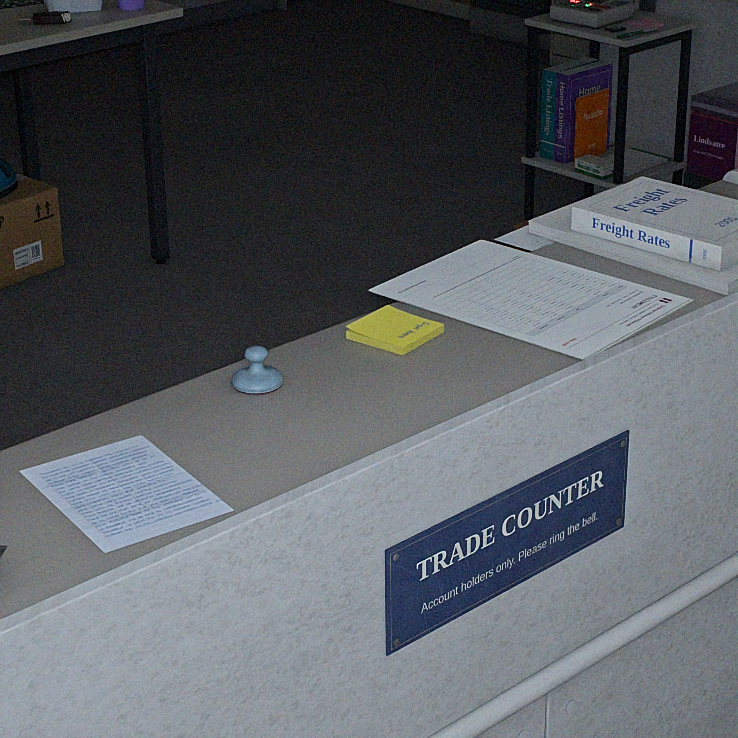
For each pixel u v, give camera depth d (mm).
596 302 1951
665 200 2127
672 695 2124
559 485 1808
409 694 1745
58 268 5002
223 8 7652
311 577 1589
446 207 5435
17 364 4407
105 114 6390
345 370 1802
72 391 4260
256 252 5100
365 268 4976
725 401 1989
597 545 1898
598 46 5290
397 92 6610
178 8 4721
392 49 7189
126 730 1484
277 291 4827
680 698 2140
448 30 7468
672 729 2150
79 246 5161
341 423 1691
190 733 1541
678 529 2004
